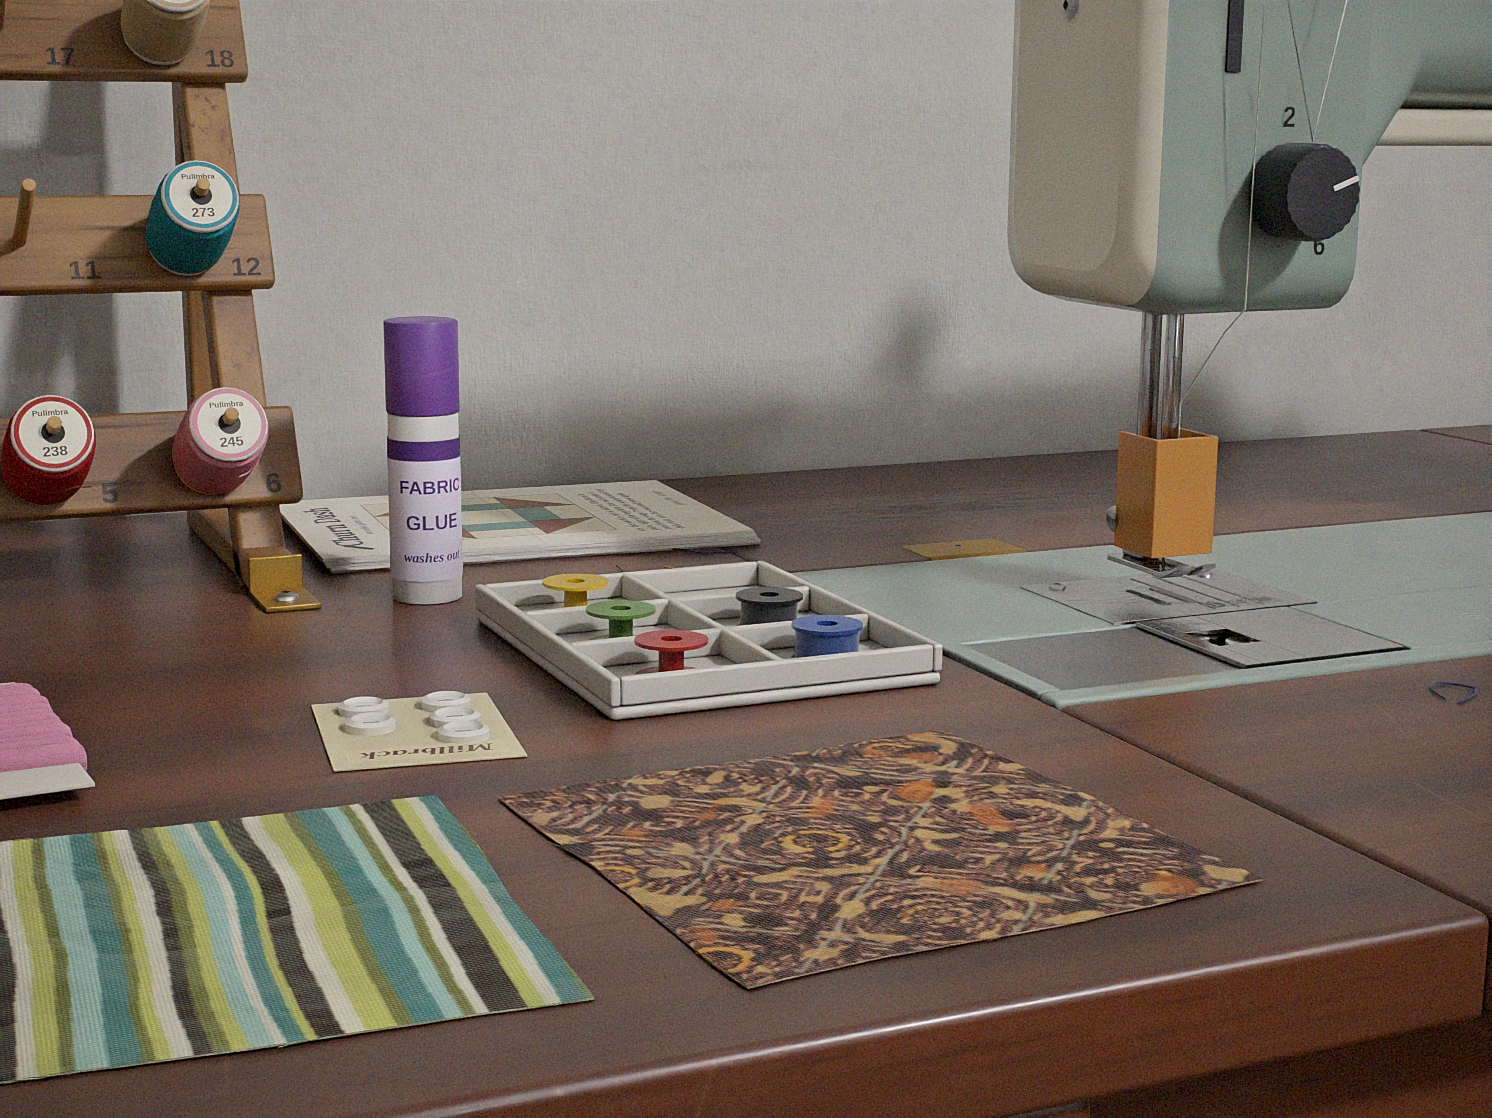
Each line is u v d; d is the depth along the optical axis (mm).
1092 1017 399
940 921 428
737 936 420
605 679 568
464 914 429
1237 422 1074
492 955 409
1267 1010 416
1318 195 631
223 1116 345
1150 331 703
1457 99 683
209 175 700
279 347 873
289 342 874
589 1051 369
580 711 577
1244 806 502
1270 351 1073
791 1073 375
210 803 499
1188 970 408
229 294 746
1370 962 425
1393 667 629
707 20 919
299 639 652
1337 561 774
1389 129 676
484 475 919
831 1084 379
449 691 582
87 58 738
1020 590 724
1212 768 531
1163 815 495
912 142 970
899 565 762
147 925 423
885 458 996
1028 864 461
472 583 730
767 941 417
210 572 745
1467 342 1123
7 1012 381
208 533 779
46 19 736
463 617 682
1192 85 629
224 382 737
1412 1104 479
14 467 666
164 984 394
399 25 867
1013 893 444
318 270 873
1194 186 636
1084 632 673
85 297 838
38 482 668
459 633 661
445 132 883
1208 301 651
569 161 907
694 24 917
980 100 980
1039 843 474
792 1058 374
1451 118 685
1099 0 641
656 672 597
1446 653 644
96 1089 354
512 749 539
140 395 854
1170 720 572
